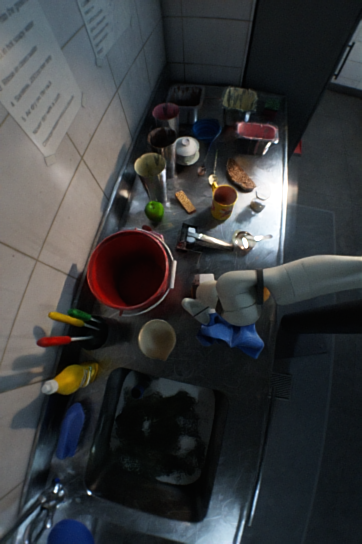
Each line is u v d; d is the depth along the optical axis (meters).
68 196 0.499
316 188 1.800
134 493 0.587
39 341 0.380
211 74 0.954
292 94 0.965
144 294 0.701
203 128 0.890
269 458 1.253
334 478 1.177
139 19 0.587
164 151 0.679
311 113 1.032
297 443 1.266
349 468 1.185
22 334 0.432
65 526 0.214
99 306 0.703
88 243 0.633
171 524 0.508
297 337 1.450
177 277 0.715
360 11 0.575
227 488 0.530
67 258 0.546
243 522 0.495
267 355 0.627
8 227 0.355
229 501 0.519
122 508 0.527
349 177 1.819
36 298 0.458
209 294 0.449
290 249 1.651
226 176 0.820
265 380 0.606
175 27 0.778
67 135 0.445
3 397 0.396
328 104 2.121
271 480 1.211
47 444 0.546
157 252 0.612
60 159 0.444
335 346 1.425
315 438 1.264
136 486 0.619
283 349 1.434
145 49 0.689
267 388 0.597
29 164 0.368
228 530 0.494
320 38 0.696
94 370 0.618
